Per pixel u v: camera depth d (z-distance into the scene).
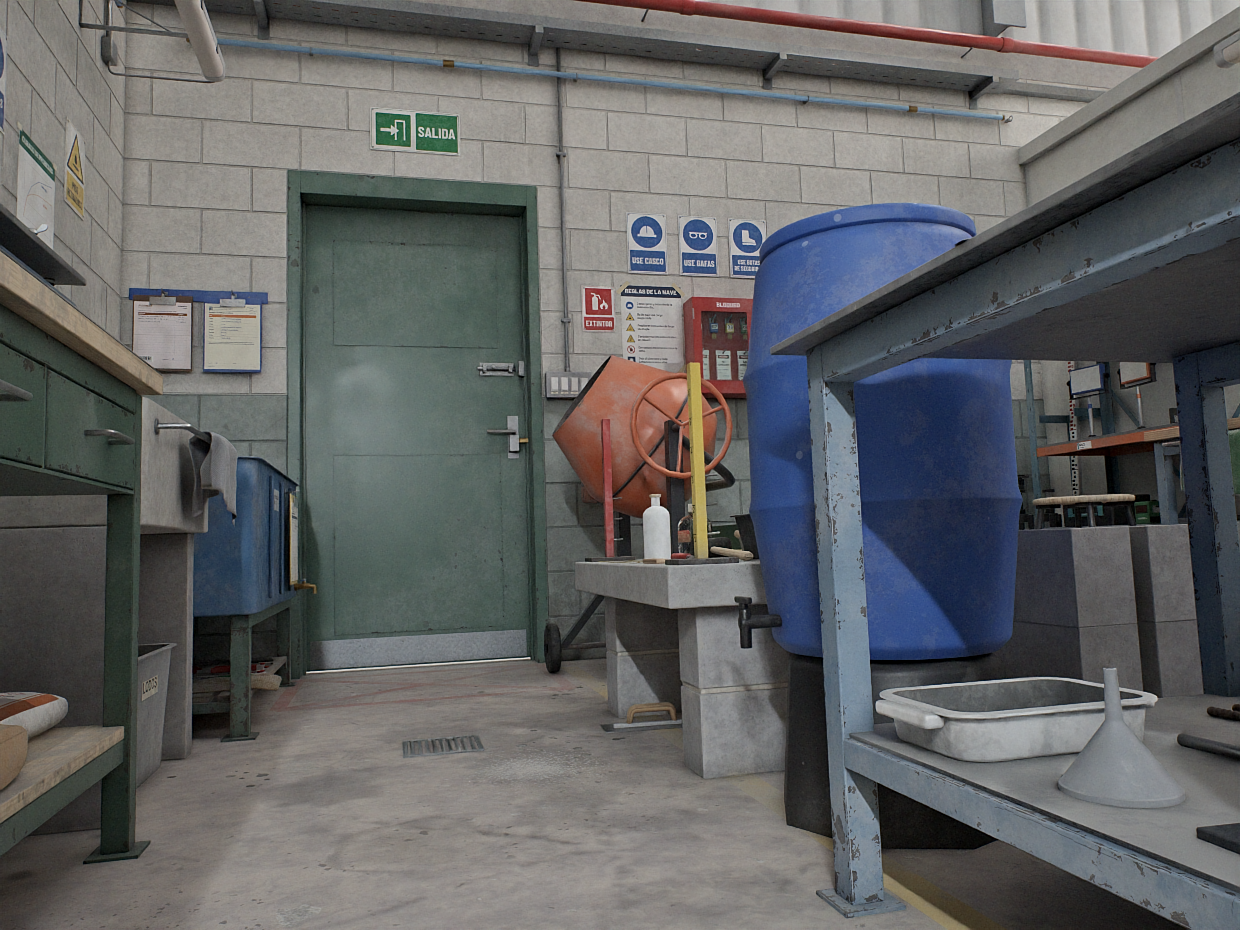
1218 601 1.447
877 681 1.528
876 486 1.504
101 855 1.567
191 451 2.135
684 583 1.923
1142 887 0.757
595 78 4.344
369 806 1.836
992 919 1.196
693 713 2.012
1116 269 0.791
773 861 1.440
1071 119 4.578
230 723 2.560
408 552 4.079
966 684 1.274
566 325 4.211
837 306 1.562
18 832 1.142
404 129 4.136
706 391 4.232
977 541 1.513
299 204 3.989
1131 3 5.356
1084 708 1.087
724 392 4.254
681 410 3.251
